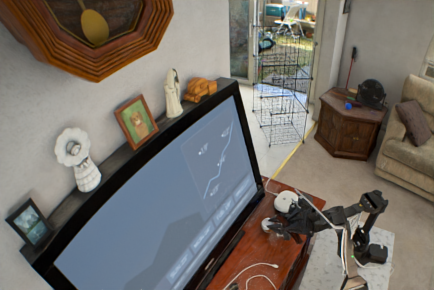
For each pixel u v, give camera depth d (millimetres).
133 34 530
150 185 873
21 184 527
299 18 5156
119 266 839
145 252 926
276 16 5327
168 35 727
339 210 965
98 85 612
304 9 5073
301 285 1483
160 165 886
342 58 2688
